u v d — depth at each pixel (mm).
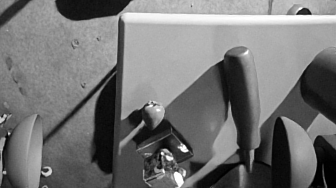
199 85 162
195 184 160
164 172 118
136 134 177
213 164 156
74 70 968
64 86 985
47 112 1020
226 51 150
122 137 181
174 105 168
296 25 136
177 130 167
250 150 117
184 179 163
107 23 921
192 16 168
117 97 184
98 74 938
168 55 169
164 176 115
